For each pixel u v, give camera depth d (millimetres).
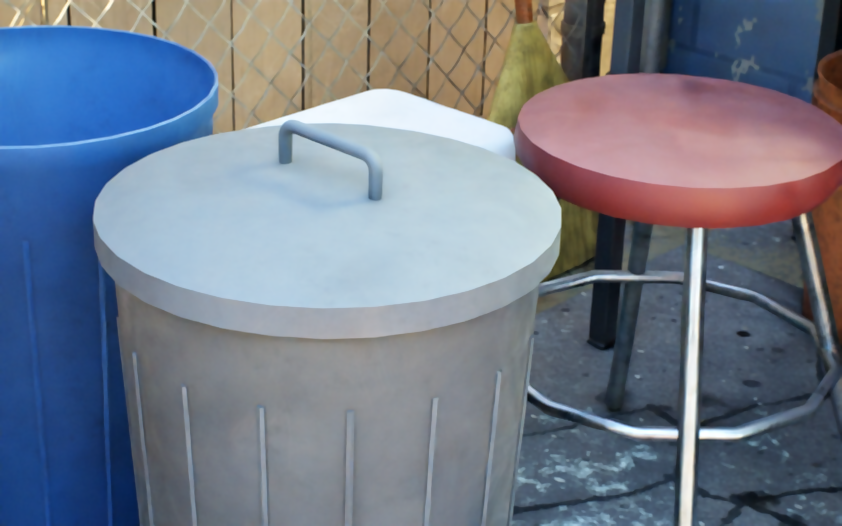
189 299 1282
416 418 1337
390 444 1340
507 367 1391
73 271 1615
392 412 1326
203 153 1482
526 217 1394
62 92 1900
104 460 1729
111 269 1349
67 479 1722
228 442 1345
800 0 2723
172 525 1434
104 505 1754
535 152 1667
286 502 1357
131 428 1496
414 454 1353
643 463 2055
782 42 2769
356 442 1330
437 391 1336
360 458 1338
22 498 1726
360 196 1392
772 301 1935
